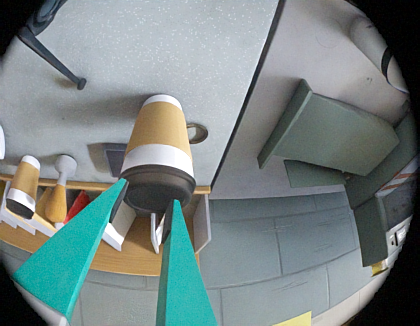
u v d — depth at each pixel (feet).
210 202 2.053
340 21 0.539
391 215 1.242
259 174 1.626
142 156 0.499
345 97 0.928
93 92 0.634
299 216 2.084
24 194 0.759
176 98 0.704
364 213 1.485
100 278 1.457
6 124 0.649
